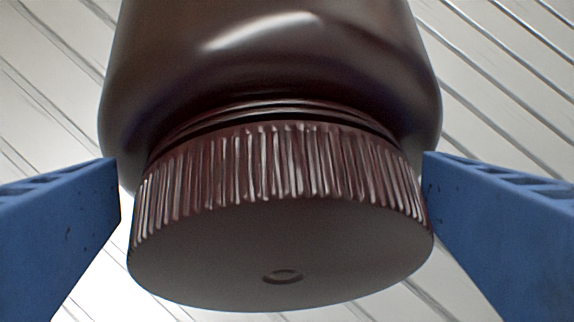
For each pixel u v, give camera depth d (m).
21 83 0.461
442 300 0.444
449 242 0.090
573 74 0.585
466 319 0.442
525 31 0.597
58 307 0.073
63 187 0.076
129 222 0.418
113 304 0.391
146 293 0.399
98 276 0.397
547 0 0.627
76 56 0.482
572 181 0.524
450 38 0.570
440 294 0.446
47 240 0.070
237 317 0.405
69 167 0.089
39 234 0.067
